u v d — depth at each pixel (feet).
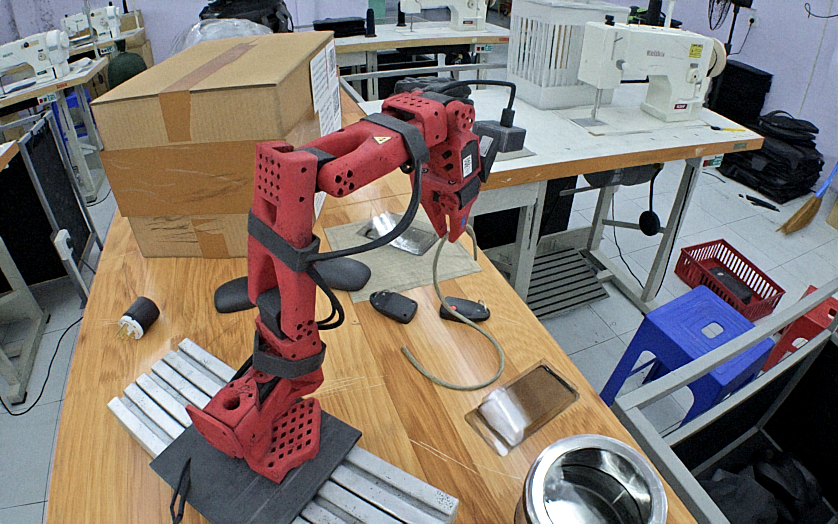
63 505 1.164
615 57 3.530
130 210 2.050
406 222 1.066
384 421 1.542
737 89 10.392
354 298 2.037
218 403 1.116
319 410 1.355
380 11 17.131
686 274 6.068
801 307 2.106
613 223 5.889
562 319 5.531
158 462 1.196
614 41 3.434
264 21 5.077
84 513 1.158
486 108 4.148
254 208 1.072
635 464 1.177
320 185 1.027
